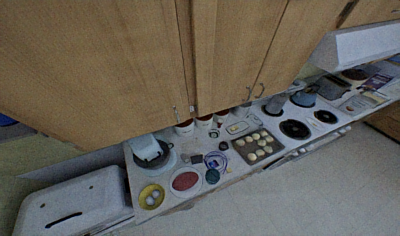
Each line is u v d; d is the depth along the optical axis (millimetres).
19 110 333
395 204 1572
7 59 257
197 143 1084
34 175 1022
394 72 1437
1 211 814
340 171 1811
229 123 1224
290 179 1734
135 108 473
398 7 632
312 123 1232
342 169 1829
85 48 290
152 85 428
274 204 1552
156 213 782
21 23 230
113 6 258
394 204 1571
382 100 1418
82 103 383
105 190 879
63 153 962
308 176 1762
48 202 831
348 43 602
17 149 791
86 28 267
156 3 280
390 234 1396
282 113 1313
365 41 638
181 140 1101
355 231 1407
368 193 1642
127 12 273
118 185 929
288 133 1150
